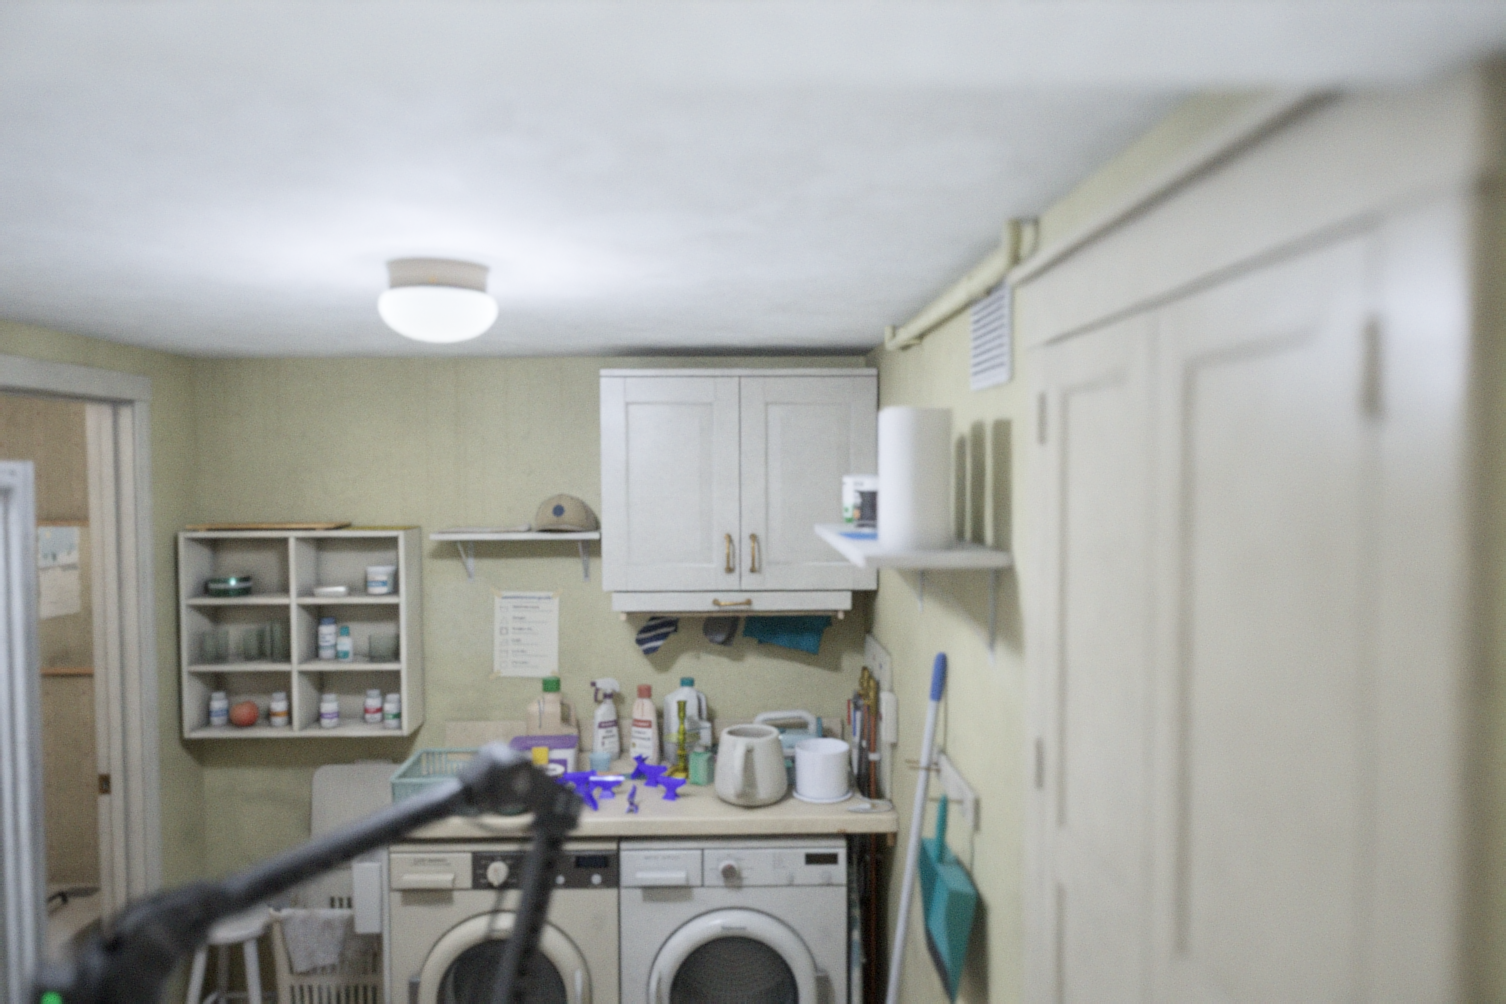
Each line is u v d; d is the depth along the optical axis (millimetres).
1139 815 1046
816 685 3275
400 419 3216
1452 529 593
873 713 2823
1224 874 884
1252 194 810
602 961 2663
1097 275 1148
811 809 2690
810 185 1264
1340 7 514
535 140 1085
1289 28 538
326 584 3226
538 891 1279
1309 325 740
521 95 954
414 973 2655
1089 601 1209
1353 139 679
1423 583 618
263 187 1261
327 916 2876
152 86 927
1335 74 602
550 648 3250
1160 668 993
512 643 3247
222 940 2974
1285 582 785
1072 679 1270
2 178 1217
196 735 3063
